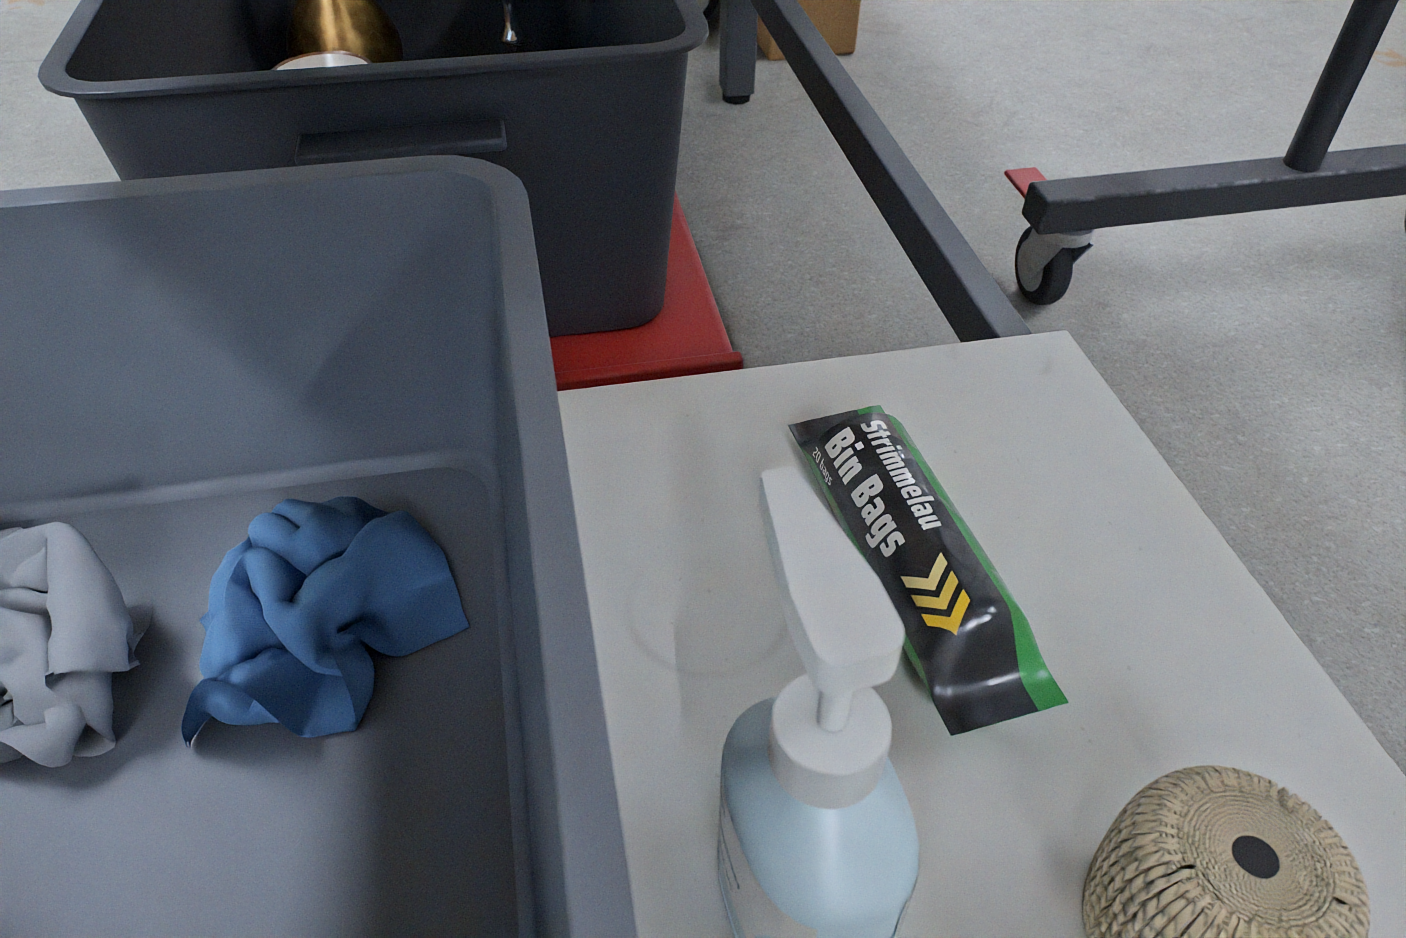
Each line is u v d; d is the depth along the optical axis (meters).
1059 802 0.408
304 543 0.430
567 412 0.575
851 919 0.297
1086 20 1.551
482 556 0.492
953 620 0.412
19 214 0.428
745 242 1.105
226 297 0.466
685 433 0.563
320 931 0.366
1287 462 0.863
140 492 0.517
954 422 0.571
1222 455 0.868
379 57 0.958
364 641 0.432
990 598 0.415
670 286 0.810
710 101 1.350
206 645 0.405
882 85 1.387
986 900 0.380
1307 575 0.775
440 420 0.527
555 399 0.338
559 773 0.241
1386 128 1.298
